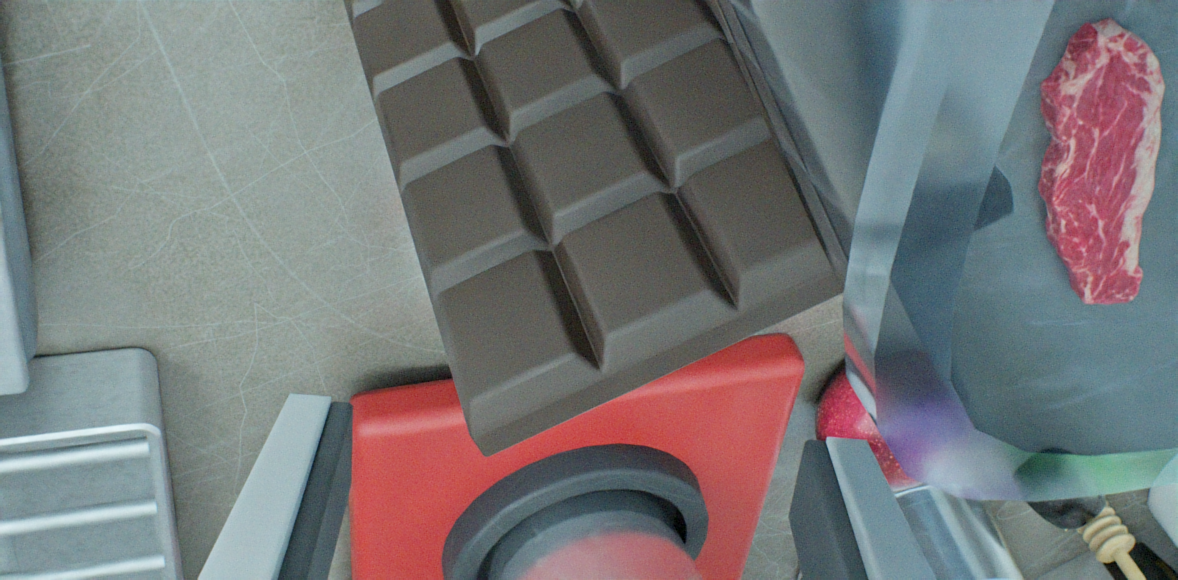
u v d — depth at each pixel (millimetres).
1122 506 642
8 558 390
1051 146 441
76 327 373
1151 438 604
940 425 466
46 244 351
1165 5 415
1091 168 443
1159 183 476
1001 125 431
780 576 589
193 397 405
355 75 344
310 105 346
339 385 421
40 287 360
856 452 110
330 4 328
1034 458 579
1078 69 410
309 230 374
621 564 412
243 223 366
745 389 437
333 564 484
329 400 109
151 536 436
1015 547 638
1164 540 682
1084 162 441
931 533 553
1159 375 568
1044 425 568
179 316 382
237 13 322
